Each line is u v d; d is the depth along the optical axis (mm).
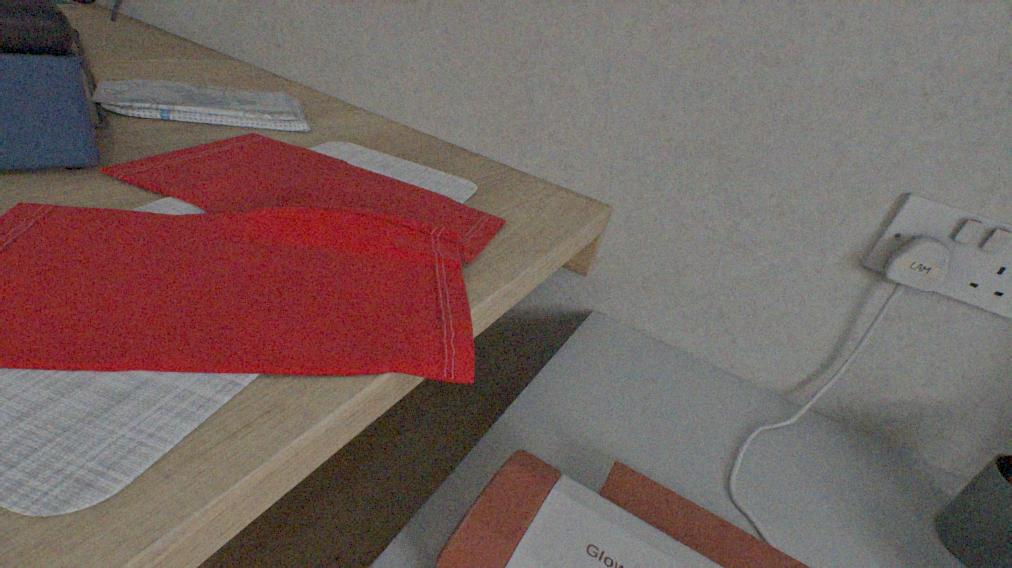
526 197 651
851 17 512
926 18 487
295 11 814
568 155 698
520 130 716
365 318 368
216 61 861
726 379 694
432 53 733
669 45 592
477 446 506
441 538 420
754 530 494
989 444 602
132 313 321
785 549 484
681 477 530
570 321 802
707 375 692
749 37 555
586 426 562
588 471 510
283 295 367
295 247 423
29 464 235
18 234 363
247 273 380
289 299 365
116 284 340
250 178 511
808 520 519
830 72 535
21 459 236
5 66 397
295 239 428
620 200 689
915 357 601
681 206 655
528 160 728
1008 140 494
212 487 245
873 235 573
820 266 609
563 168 709
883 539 520
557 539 364
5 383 267
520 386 904
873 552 504
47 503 223
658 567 363
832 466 594
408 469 756
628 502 444
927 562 508
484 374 934
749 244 636
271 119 657
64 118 435
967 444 612
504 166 734
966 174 518
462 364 364
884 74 517
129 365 288
